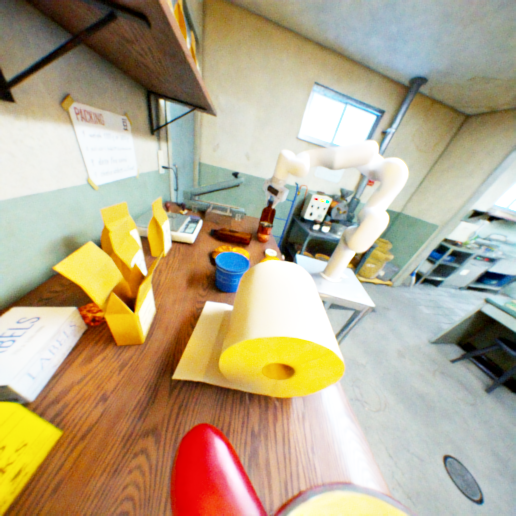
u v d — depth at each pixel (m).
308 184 2.382
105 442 0.230
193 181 2.022
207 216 0.977
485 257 2.848
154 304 0.400
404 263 2.640
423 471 0.939
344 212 2.318
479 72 1.463
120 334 0.315
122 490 0.203
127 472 0.214
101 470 0.211
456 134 2.214
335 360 0.238
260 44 1.595
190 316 0.427
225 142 1.997
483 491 0.927
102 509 0.190
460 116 2.117
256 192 2.363
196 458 0.118
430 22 1.174
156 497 0.204
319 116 2.022
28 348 0.246
